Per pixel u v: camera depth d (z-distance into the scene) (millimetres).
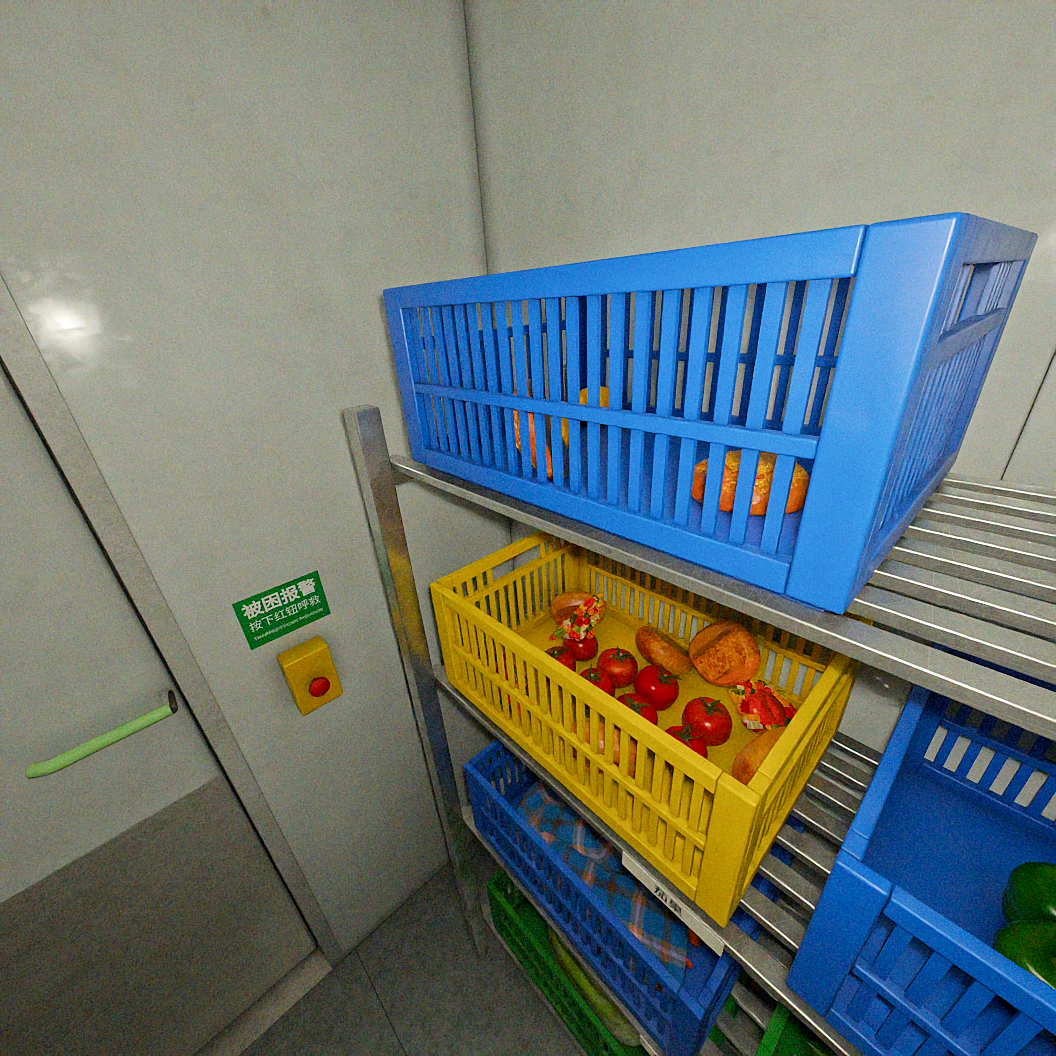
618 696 781
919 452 353
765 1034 580
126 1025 1036
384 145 808
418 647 815
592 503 413
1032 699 237
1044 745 516
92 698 816
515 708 690
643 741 479
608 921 696
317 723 1059
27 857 820
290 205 742
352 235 815
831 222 564
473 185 937
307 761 1071
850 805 608
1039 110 428
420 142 846
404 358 561
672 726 671
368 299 864
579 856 940
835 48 510
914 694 490
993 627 285
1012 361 495
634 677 783
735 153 610
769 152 584
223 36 636
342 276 823
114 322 646
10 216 559
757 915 510
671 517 424
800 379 265
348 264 824
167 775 940
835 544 276
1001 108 443
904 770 633
